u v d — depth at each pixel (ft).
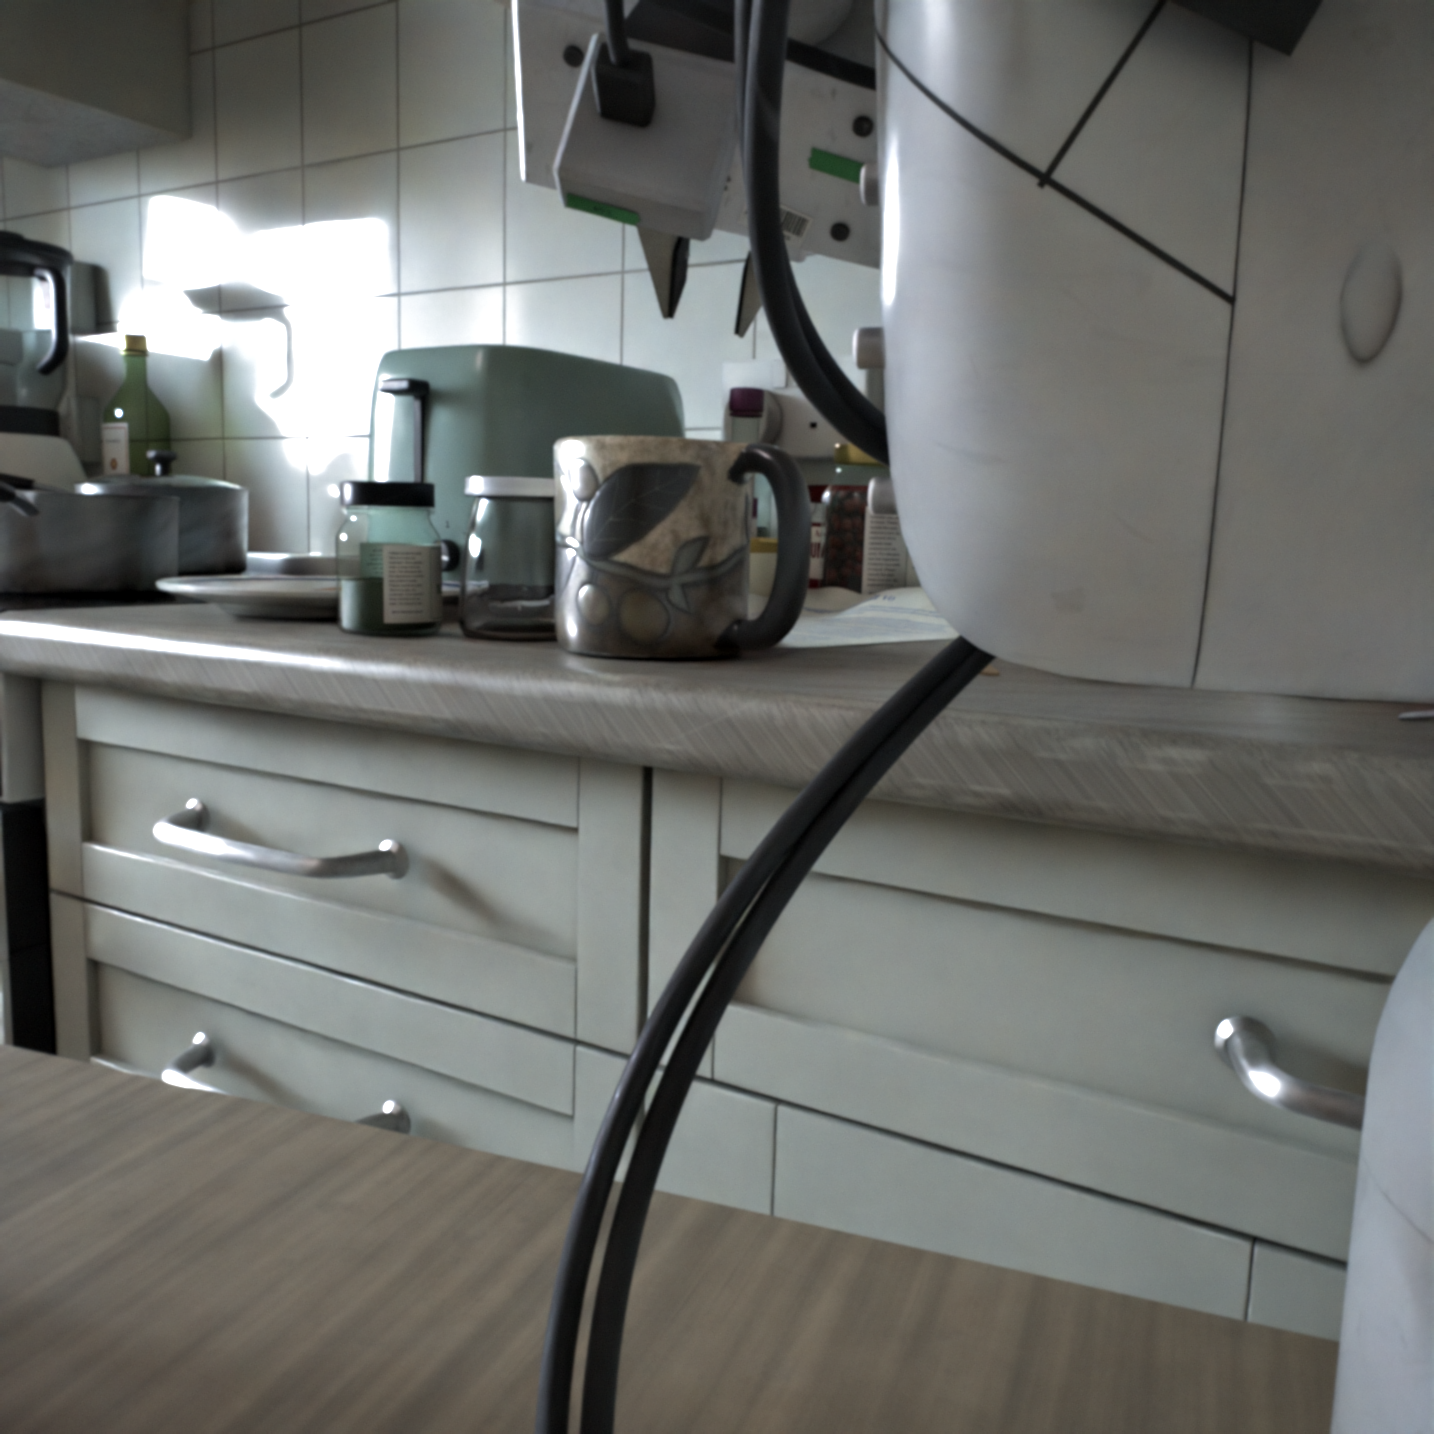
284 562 4.868
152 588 3.259
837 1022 1.809
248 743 2.378
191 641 2.257
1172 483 0.452
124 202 5.340
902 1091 1.737
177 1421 1.127
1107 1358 1.251
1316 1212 1.472
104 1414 1.133
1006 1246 1.680
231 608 2.594
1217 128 0.419
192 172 5.099
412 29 4.429
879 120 0.495
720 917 0.598
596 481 1.935
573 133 0.930
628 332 4.093
